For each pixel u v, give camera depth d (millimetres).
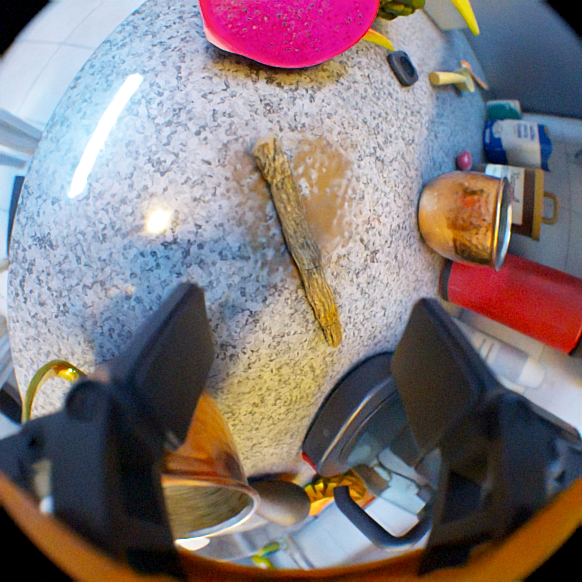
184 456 56
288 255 146
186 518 72
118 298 98
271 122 113
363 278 189
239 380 154
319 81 117
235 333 142
